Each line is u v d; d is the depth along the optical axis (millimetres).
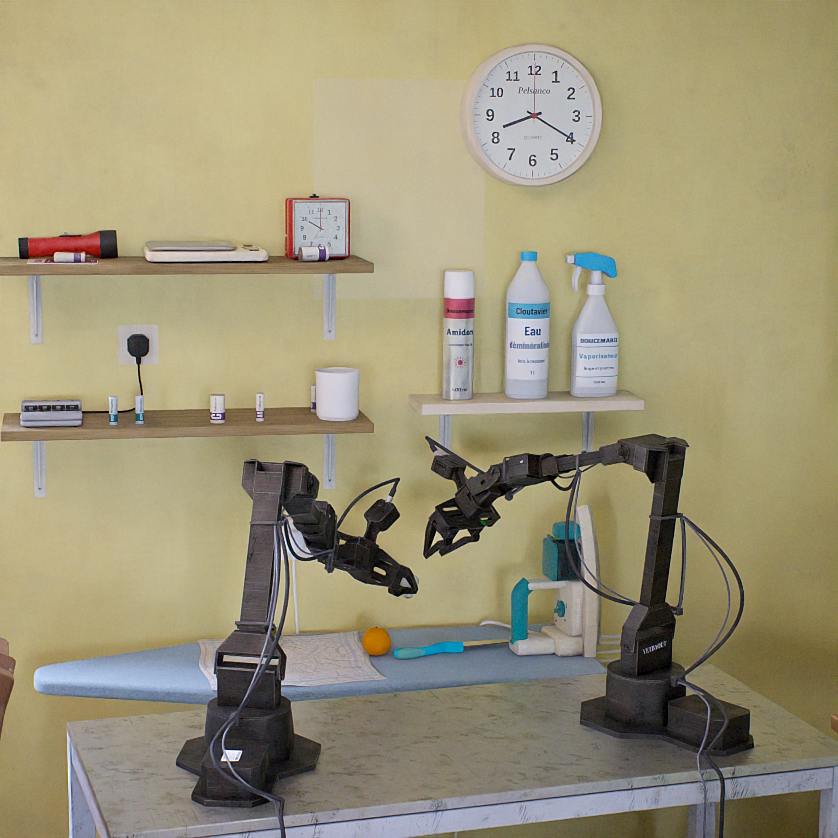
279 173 3262
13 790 3347
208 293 3272
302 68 3241
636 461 2754
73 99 3172
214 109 3222
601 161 3375
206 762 2489
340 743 2730
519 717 2859
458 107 3307
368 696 2957
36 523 3277
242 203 3258
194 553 3343
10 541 3273
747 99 3411
